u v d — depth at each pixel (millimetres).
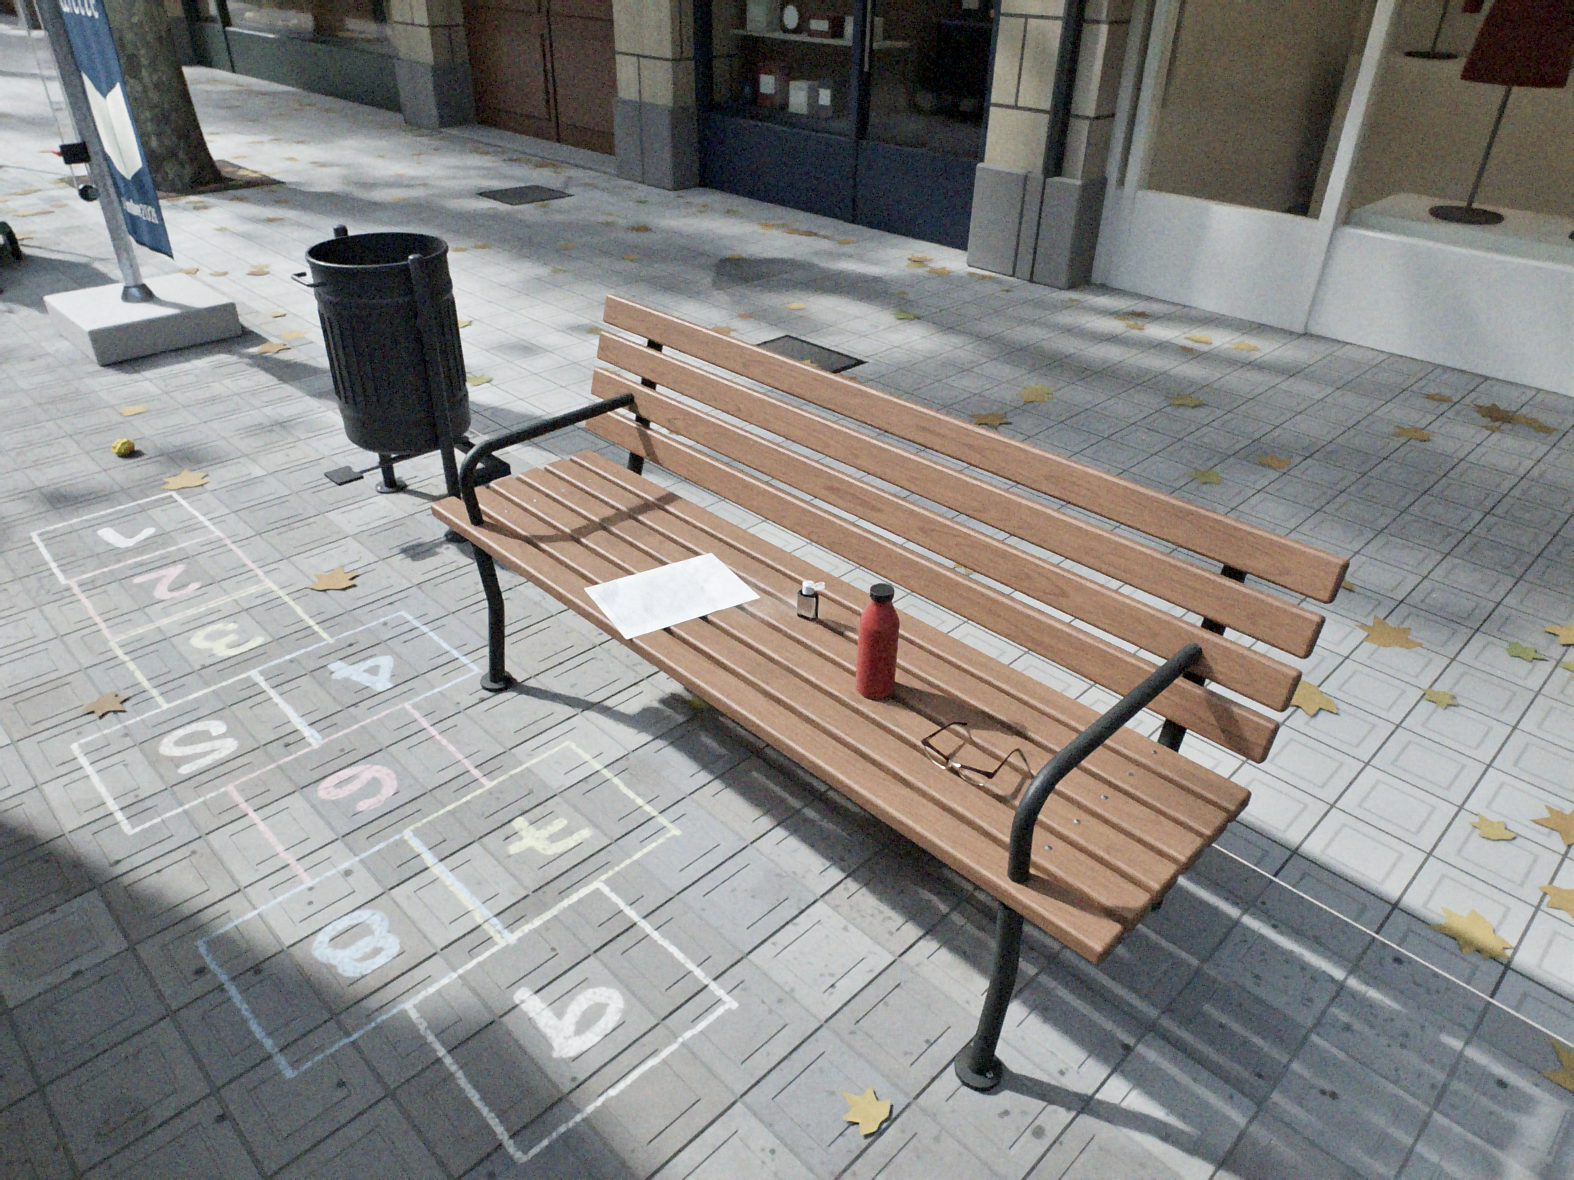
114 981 1900
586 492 2597
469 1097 1724
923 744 1751
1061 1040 1832
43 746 2435
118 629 2835
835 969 1949
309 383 4357
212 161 7624
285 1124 1681
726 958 1965
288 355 4631
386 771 2381
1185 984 1939
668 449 2535
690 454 2485
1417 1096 1755
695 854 2185
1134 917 1492
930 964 1962
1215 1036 1844
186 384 4327
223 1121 1683
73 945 1965
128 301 4695
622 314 2601
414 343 2994
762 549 2351
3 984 1891
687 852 2189
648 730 2518
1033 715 1869
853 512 2176
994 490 1949
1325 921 2063
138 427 3953
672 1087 1745
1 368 4445
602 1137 1674
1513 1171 1650
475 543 2405
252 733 2484
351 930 2008
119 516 3367
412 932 2003
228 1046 1795
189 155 7409
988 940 2011
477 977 1921
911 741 1811
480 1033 1829
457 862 2155
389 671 2698
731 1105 1725
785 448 2297
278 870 2133
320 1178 1610
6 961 1932
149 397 4201
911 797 1687
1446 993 1927
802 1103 1725
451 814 2275
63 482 3561
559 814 2276
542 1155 1646
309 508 3434
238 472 3648
